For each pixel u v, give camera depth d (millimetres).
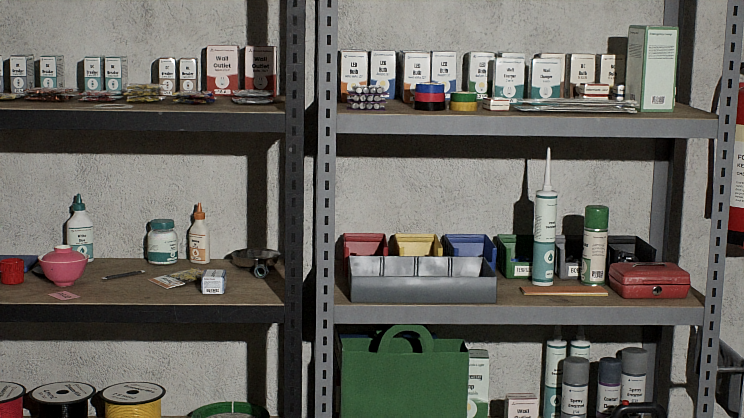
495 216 2945
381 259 2711
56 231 2893
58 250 2598
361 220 2929
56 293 2550
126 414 2801
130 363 2965
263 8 2819
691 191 2961
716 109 2925
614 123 2469
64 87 2783
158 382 2978
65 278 2590
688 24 2882
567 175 2936
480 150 2912
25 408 2972
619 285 2621
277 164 2891
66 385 2899
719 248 2530
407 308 2520
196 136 2868
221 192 2897
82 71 2824
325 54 2407
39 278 2684
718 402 2827
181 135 2865
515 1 2849
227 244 2922
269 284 2673
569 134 2468
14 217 2881
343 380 2579
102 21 2805
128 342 2955
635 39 2618
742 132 2791
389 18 2840
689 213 2971
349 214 2924
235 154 2881
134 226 2901
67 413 2806
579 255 2933
